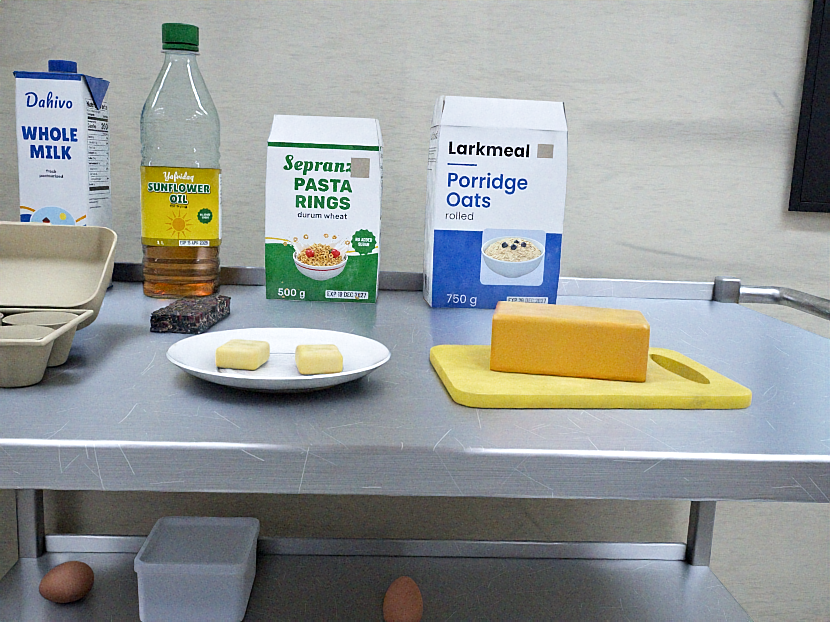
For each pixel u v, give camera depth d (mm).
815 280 1057
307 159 837
